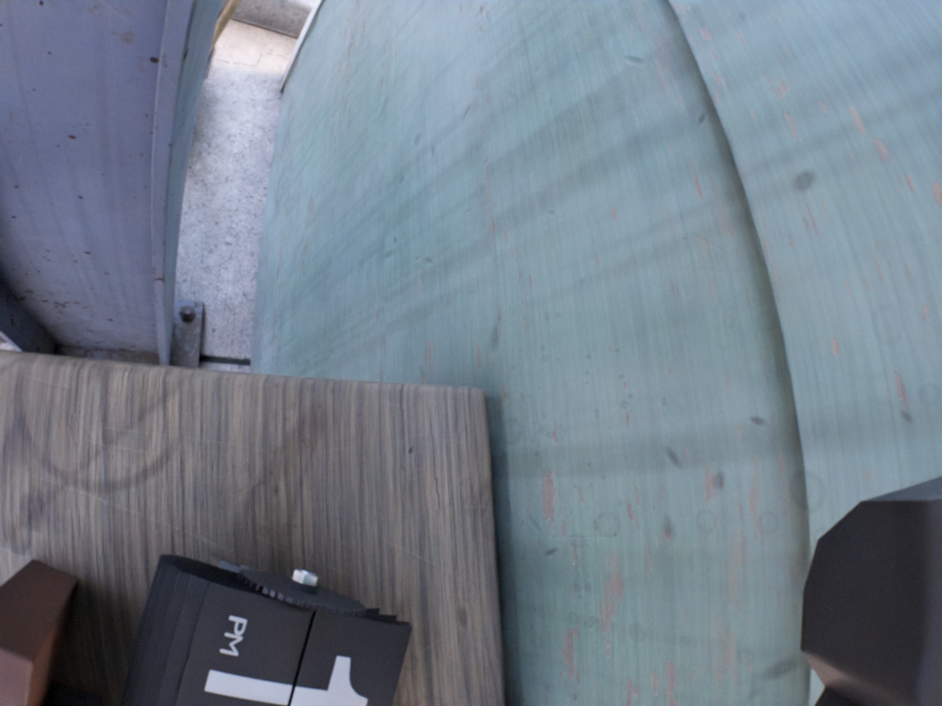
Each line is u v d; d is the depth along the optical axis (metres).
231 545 0.163
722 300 0.163
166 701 0.093
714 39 0.159
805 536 0.127
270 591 0.121
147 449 0.154
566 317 0.223
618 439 0.192
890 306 0.108
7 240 0.377
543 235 0.242
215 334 1.000
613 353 0.200
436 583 0.209
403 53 0.443
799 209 0.133
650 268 0.189
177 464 0.160
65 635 0.115
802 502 0.130
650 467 0.178
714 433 0.159
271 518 0.175
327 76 0.738
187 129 0.301
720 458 0.156
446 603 0.209
